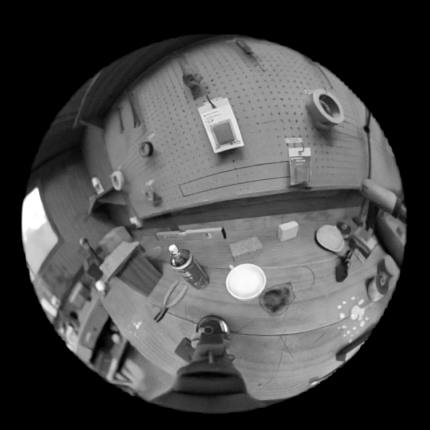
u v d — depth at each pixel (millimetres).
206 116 205
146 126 266
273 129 209
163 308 260
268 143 240
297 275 240
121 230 716
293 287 218
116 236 663
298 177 241
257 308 213
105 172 496
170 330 203
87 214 598
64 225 350
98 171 507
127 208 648
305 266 248
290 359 68
